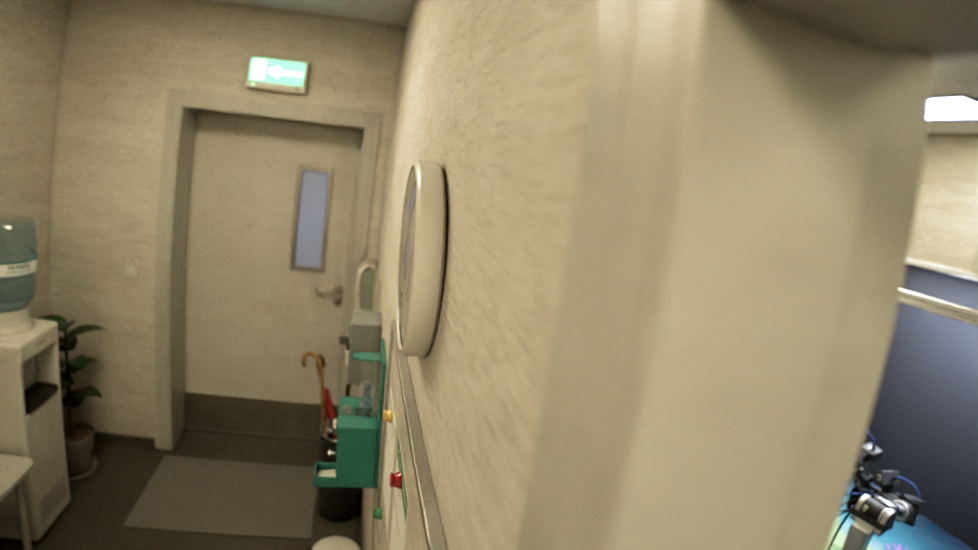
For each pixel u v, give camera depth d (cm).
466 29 68.2
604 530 16.9
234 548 203.3
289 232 296.0
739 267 16.4
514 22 43.2
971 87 195.5
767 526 18.5
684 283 15.9
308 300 302.5
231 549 202.3
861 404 20.8
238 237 288.4
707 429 16.9
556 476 21.6
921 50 19.2
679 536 17.2
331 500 235.7
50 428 186.7
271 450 287.6
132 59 240.5
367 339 178.3
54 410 190.5
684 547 17.4
